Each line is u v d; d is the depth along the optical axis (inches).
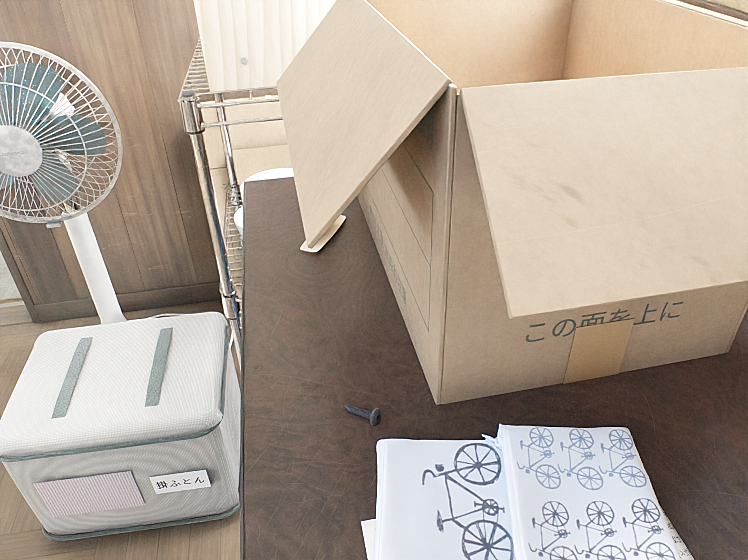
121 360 45.67
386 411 19.01
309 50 24.86
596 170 13.12
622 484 15.73
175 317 50.04
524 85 13.44
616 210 12.93
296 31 32.05
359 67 18.56
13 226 62.27
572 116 13.38
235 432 47.83
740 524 15.26
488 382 19.02
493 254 16.08
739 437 17.64
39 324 69.50
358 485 16.73
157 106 58.23
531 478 15.96
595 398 19.19
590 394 19.34
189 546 45.77
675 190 13.23
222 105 31.79
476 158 12.87
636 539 14.37
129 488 42.68
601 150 13.26
